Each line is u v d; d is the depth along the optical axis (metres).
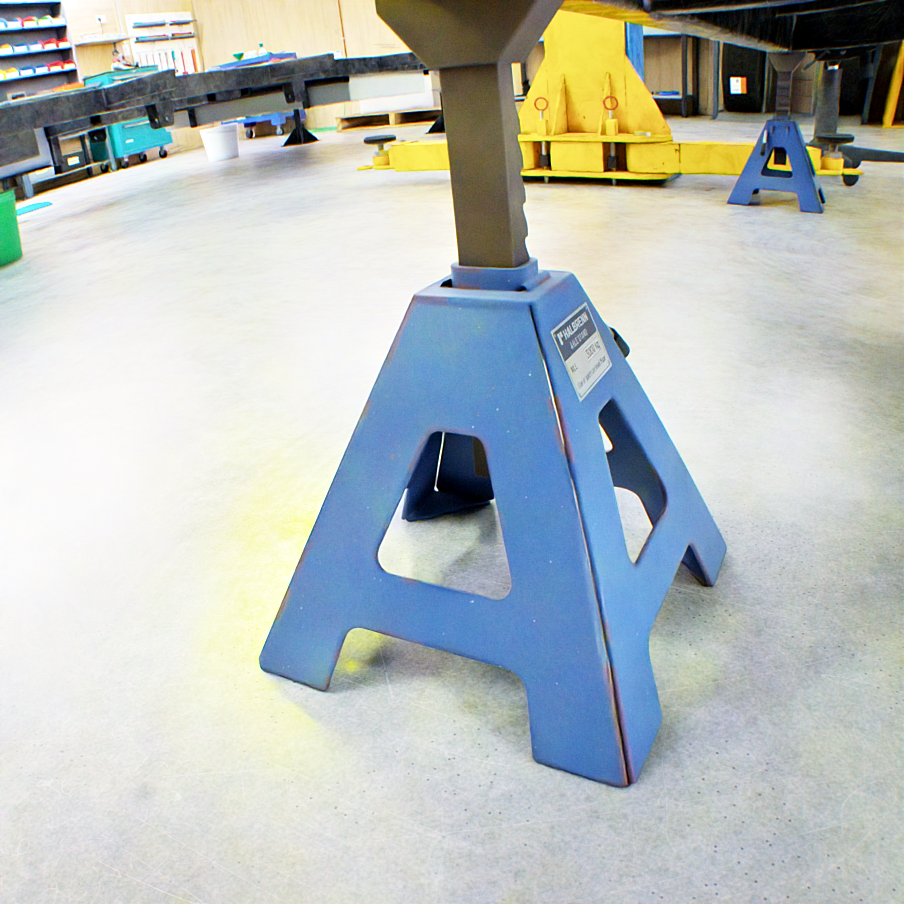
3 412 1.085
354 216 2.034
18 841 0.439
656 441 0.493
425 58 0.349
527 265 0.408
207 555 0.673
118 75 6.282
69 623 0.618
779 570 0.558
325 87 3.792
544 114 2.235
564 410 0.399
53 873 0.418
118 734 0.507
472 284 0.418
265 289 1.434
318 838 0.422
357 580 0.482
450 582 0.597
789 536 0.591
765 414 0.773
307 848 0.417
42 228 3.325
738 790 0.406
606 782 0.422
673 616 0.532
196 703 0.523
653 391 0.844
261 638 0.571
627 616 0.428
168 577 0.653
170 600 0.625
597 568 0.406
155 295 1.547
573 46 2.046
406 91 4.164
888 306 1.063
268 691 0.524
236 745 0.487
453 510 0.677
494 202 0.388
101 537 0.726
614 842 0.394
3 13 5.582
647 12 0.496
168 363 1.135
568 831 0.404
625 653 0.422
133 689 0.542
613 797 0.417
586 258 1.379
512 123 0.366
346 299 1.292
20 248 2.541
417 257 1.503
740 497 0.646
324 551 0.490
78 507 0.785
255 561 0.655
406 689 0.510
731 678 0.476
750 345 0.944
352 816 0.432
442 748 0.465
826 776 0.401
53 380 1.169
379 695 0.508
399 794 0.441
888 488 0.632
